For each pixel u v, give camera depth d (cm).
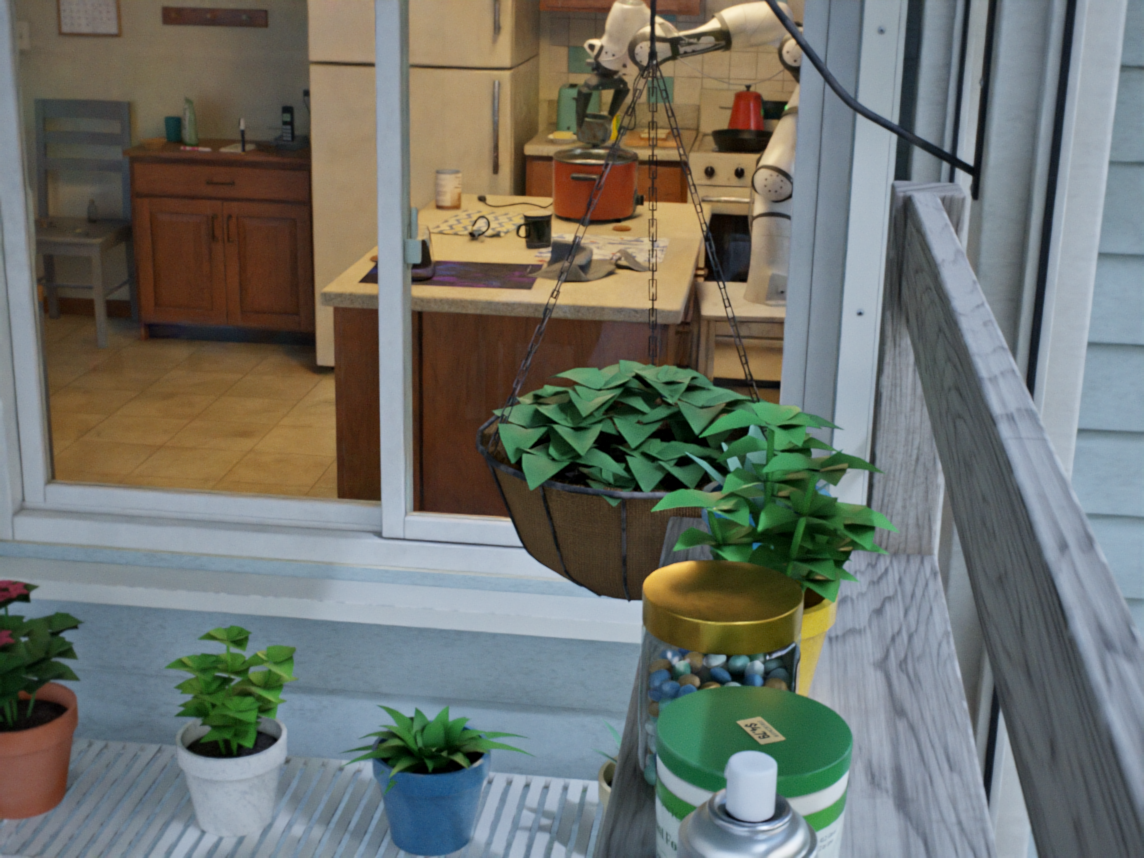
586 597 234.6
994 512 63.5
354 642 241.1
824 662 106.5
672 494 96.1
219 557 240.1
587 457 132.1
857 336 210.8
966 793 91.2
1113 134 206.1
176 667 207.4
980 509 67.7
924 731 97.9
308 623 241.2
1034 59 124.9
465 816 210.1
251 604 232.9
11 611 246.8
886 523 97.4
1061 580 50.0
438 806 207.1
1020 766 53.9
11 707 222.1
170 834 214.4
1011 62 125.2
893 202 117.3
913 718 99.4
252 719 206.5
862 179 204.9
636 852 84.8
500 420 137.2
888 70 200.7
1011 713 56.4
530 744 242.3
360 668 242.0
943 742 96.6
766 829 60.5
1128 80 204.5
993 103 126.4
